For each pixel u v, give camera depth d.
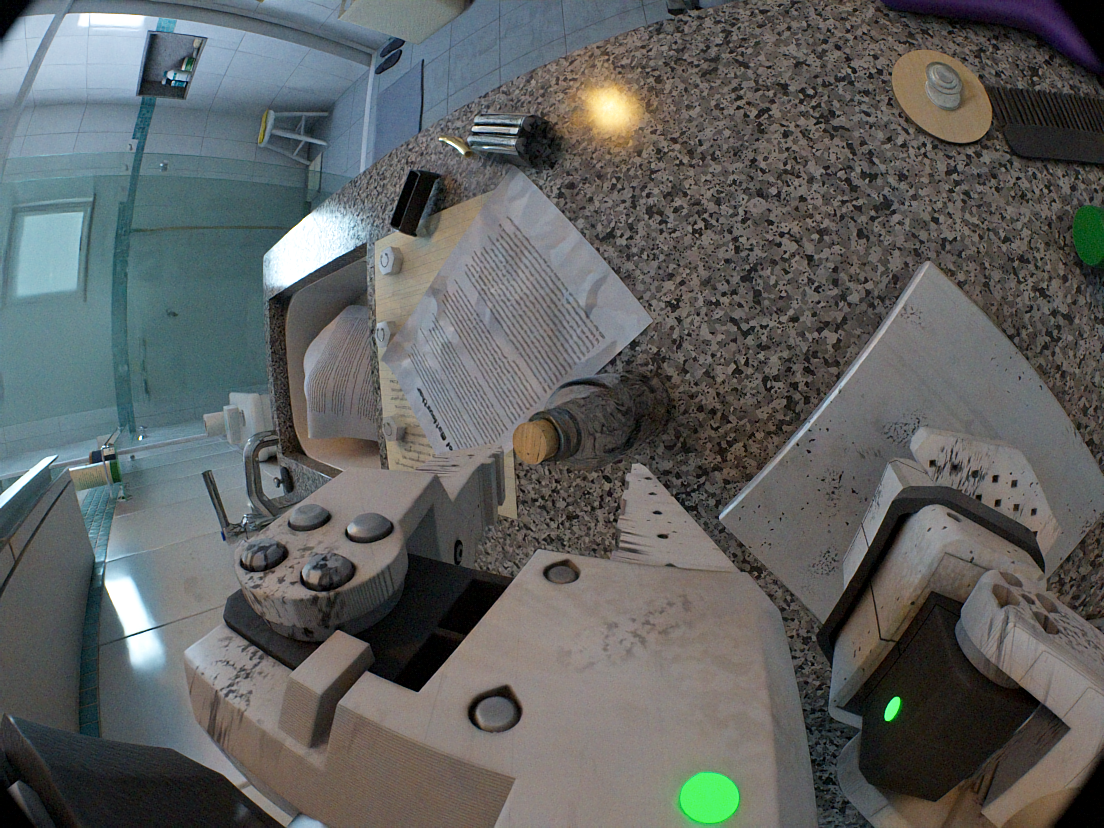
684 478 0.215
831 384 0.162
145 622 0.266
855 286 0.148
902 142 0.116
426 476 0.065
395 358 0.352
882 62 0.107
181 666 0.227
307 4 1.158
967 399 0.111
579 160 0.221
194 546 0.457
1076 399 0.079
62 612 0.175
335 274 0.489
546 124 0.230
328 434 0.551
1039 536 0.080
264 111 1.860
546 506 0.276
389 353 0.351
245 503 0.651
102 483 0.552
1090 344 0.070
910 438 0.129
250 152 1.940
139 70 0.944
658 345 0.213
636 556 0.060
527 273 0.256
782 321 0.173
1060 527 0.072
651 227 0.204
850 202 0.141
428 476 0.065
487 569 0.325
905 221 0.126
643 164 0.199
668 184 0.193
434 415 0.332
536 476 0.277
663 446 0.220
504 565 0.311
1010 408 0.097
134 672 0.195
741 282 0.181
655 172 0.196
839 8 0.108
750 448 0.191
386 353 0.353
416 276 0.324
